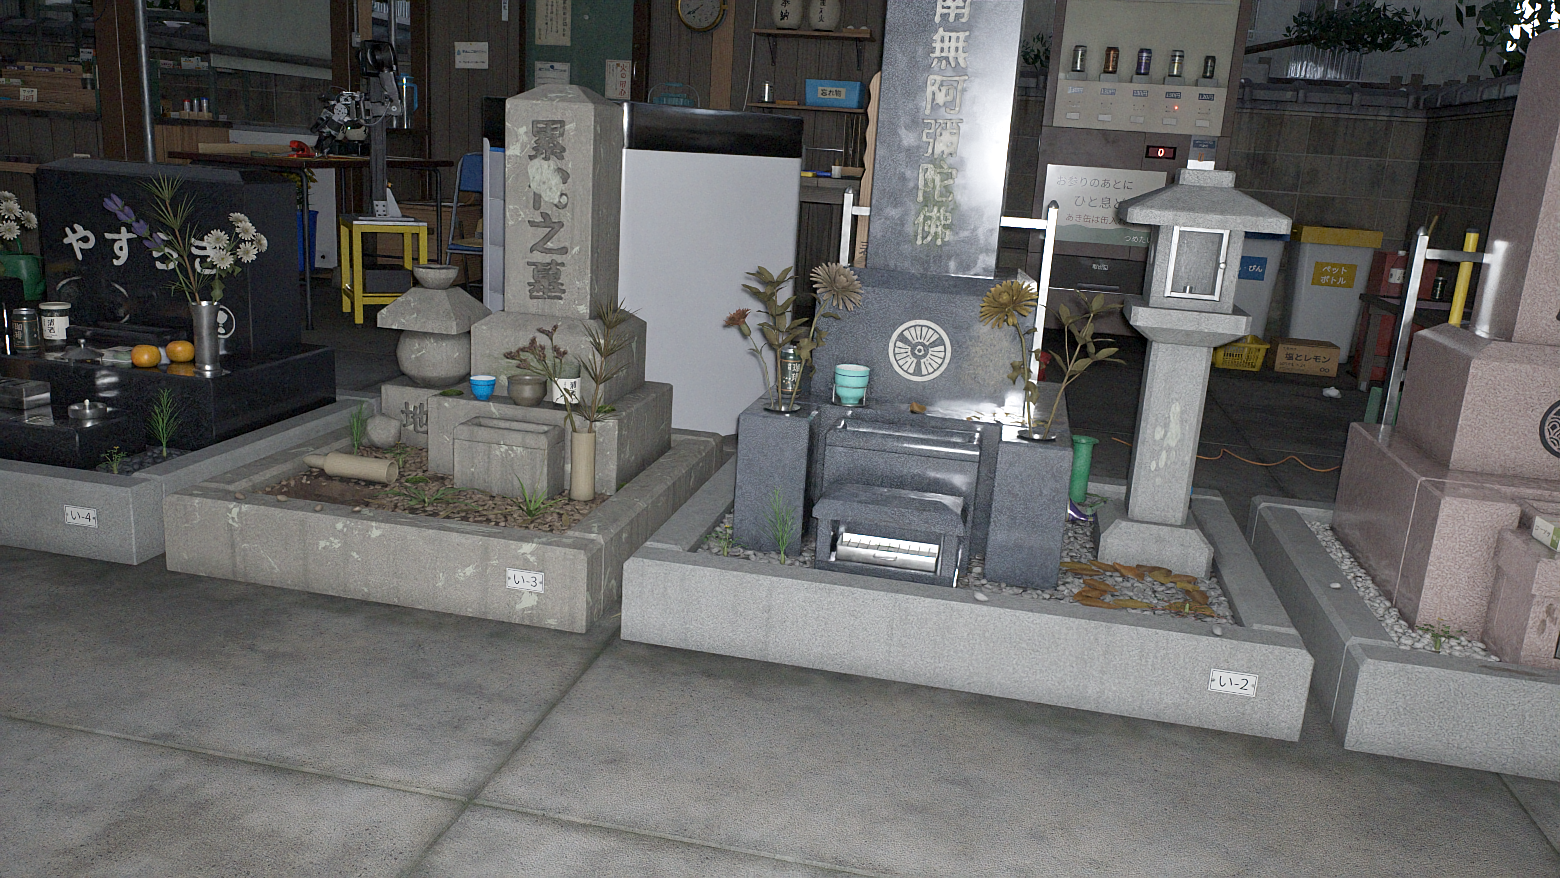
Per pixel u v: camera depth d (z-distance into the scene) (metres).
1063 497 2.163
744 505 2.300
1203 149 5.504
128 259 2.955
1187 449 2.326
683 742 1.812
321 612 2.198
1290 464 3.814
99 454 2.572
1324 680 2.081
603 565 2.247
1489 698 1.862
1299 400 4.917
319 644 2.065
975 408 2.399
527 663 2.044
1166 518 2.365
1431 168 5.808
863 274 2.414
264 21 5.859
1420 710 1.889
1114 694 1.991
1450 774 1.869
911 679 2.064
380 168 5.189
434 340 2.842
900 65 2.337
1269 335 6.329
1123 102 5.537
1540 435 2.217
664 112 3.169
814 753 1.805
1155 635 1.957
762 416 2.252
